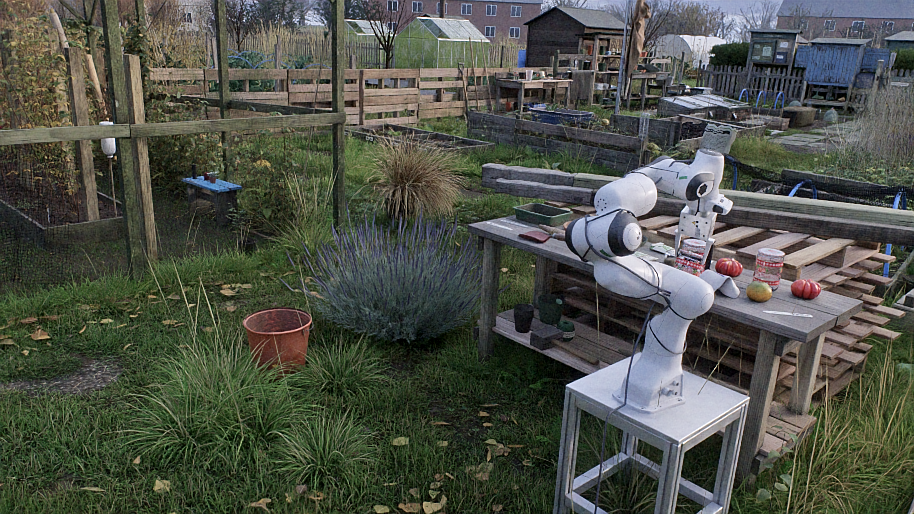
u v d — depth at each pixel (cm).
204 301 393.1
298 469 239.5
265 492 233.8
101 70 791.7
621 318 333.4
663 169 203.9
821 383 308.1
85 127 365.2
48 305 370.6
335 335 358.1
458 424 286.2
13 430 266.7
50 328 354.1
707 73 1974.1
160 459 253.7
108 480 240.6
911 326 379.6
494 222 321.1
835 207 312.0
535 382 319.9
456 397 304.6
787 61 1955.6
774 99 1864.0
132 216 396.1
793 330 214.5
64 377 309.7
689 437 190.0
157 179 691.5
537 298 344.6
